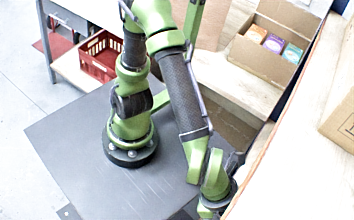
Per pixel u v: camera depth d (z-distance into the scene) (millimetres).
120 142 776
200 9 697
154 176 836
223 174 437
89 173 809
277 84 1166
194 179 417
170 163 871
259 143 865
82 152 848
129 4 448
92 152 853
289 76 1096
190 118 423
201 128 424
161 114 981
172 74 425
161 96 913
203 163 414
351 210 276
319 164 312
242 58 1164
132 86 647
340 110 301
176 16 1149
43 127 878
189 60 431
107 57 2087
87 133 892
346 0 556
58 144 850
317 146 328
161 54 425
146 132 795
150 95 702
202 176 415
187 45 431
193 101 427
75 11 1354
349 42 410
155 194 801
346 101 289
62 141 859
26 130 859
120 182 808
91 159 838
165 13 435
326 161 316
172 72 425
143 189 805
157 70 2080
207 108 1916
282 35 1254
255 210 268
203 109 432
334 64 446
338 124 314
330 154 323
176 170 859
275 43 1188
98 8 1357
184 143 430
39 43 2412
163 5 435
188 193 817
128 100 677
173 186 825
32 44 2394
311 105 372
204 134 422
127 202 773
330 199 283
